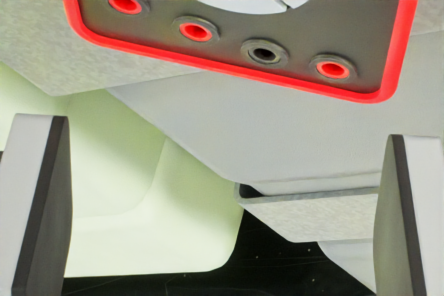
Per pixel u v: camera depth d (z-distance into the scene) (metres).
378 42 0.299
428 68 0.404
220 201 0.634
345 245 0.572
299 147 0.480
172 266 0.644
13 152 0.155
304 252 0.707
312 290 0.690
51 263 0.156
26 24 0.423
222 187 0.636
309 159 0.487
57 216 0.160
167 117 0.481
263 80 0.325
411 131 0.447
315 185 0.519
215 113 0.469
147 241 0.618
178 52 0.325
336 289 0.680
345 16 0.291
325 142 0.471
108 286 0.790
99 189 0.583
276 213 0.547
